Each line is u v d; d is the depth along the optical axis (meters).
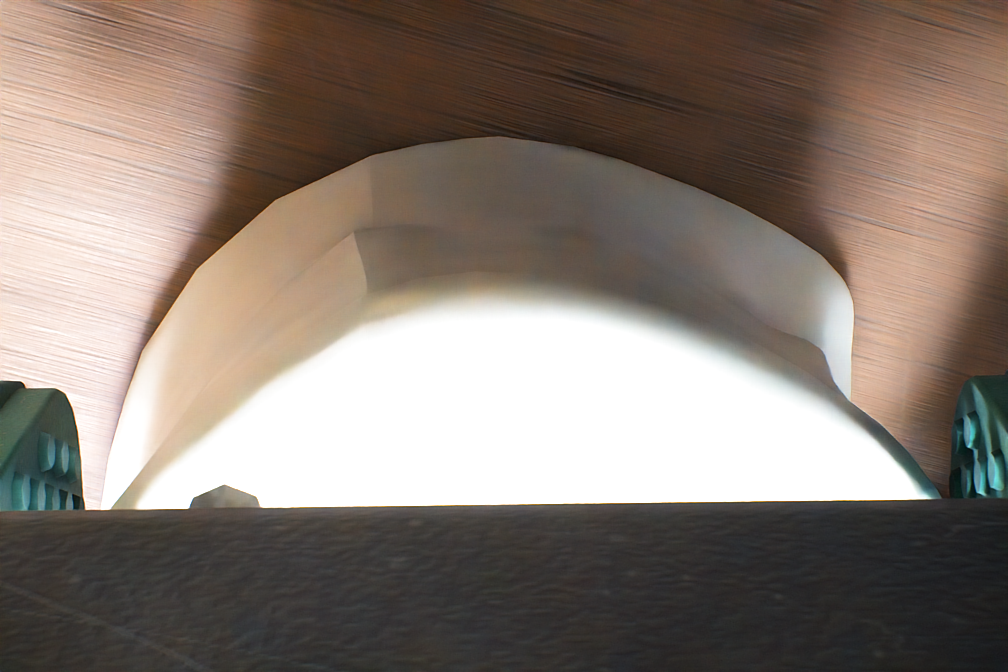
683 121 0.209
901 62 0.209
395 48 0.204
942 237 0.214
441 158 0.197
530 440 0.138
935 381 0.218
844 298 0.209
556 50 0.206
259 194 0.207
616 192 0.196
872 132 0.210
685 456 0.141
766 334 0.174
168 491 0.139
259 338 0.165
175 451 0.141
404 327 0.137
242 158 0.206
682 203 0.200
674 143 0.209
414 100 0.206
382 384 0.136
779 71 0.208
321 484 0.138
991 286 0.216
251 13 0.202
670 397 0.140
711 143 0.209
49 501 0.156
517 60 0.206
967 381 0.162
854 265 0.214
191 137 0.205
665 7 0.205
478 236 0.172
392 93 0.205
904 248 0.214
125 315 0.209
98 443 0.213
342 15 0.203
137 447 0.199
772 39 0.207
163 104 0.204
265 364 0.142
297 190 0.202
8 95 0.203
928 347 0.217
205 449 0.139
